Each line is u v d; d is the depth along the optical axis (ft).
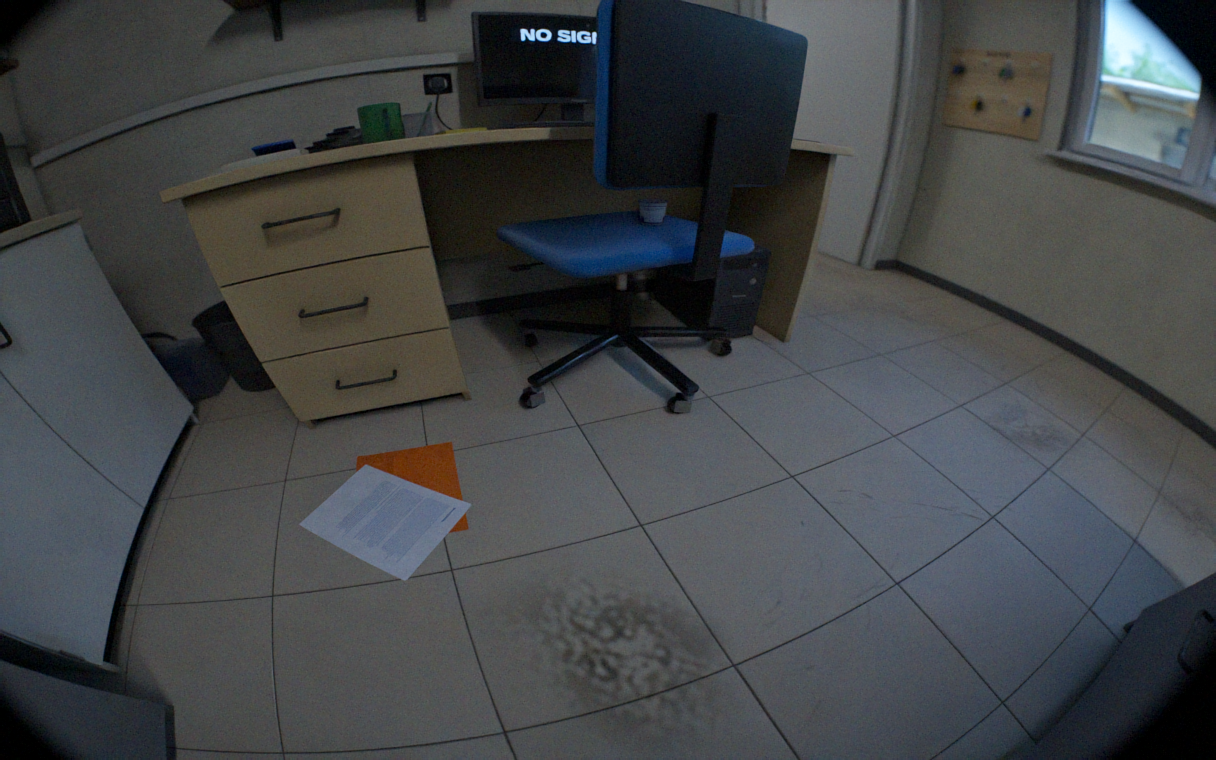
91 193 2.332
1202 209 1.719
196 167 2.714
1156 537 1.536
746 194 3.988
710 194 2.087
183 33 1.743
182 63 1.957
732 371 3.810
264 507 2.414
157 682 1.155
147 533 2.058
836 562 2.045
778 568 2.058
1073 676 0.990
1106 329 3.474
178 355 3.137
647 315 4.857
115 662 1.162
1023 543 1.889
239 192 1.803
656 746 1.225
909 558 1.986
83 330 1.838
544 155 3.656
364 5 2.228
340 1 2.122
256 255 2.088
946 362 3.892
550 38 2.580
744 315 4.136
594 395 3.533
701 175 2.054
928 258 6.003
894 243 6.341
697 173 2.034
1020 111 3.281
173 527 2.148
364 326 2.674
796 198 3.397
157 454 2.404
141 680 1.127
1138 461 2.244
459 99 3.206
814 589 1.910
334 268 2.337
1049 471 2.387
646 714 1.378
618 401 3.456
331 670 1.491
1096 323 3.599
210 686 1.242
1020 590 1.603
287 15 2.045
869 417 3.171
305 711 1.255
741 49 1.533
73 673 0.969
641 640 1.738
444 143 1.973
